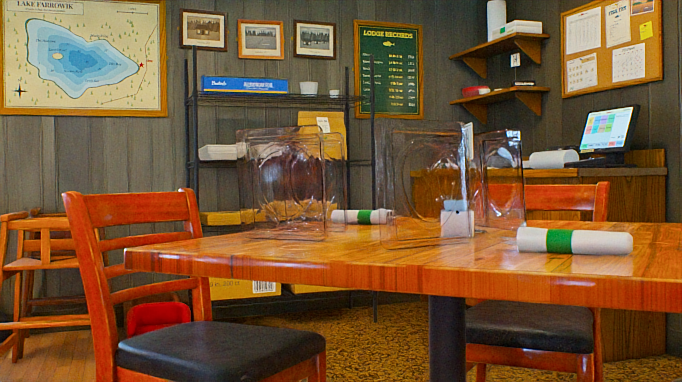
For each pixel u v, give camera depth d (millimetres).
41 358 3132
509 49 4172
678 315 2991
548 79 3867
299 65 4159
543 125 3922
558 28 3769
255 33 4049
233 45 4013
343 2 4257
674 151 2998
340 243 1168
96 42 3731
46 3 3637
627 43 3248
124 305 3577
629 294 741
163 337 1614
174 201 1871
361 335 3521
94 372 2897
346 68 4211
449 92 4532
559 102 3776
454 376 1285
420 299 4436
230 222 3579
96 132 3745
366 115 4300
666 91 3034
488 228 1447
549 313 1820
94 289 1548
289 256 985
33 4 3614
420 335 3500
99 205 1653
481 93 4181
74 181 3707
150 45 3834
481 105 4473
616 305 748
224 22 3974
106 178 3767
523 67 4101
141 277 3839
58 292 3686
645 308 734
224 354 1448
